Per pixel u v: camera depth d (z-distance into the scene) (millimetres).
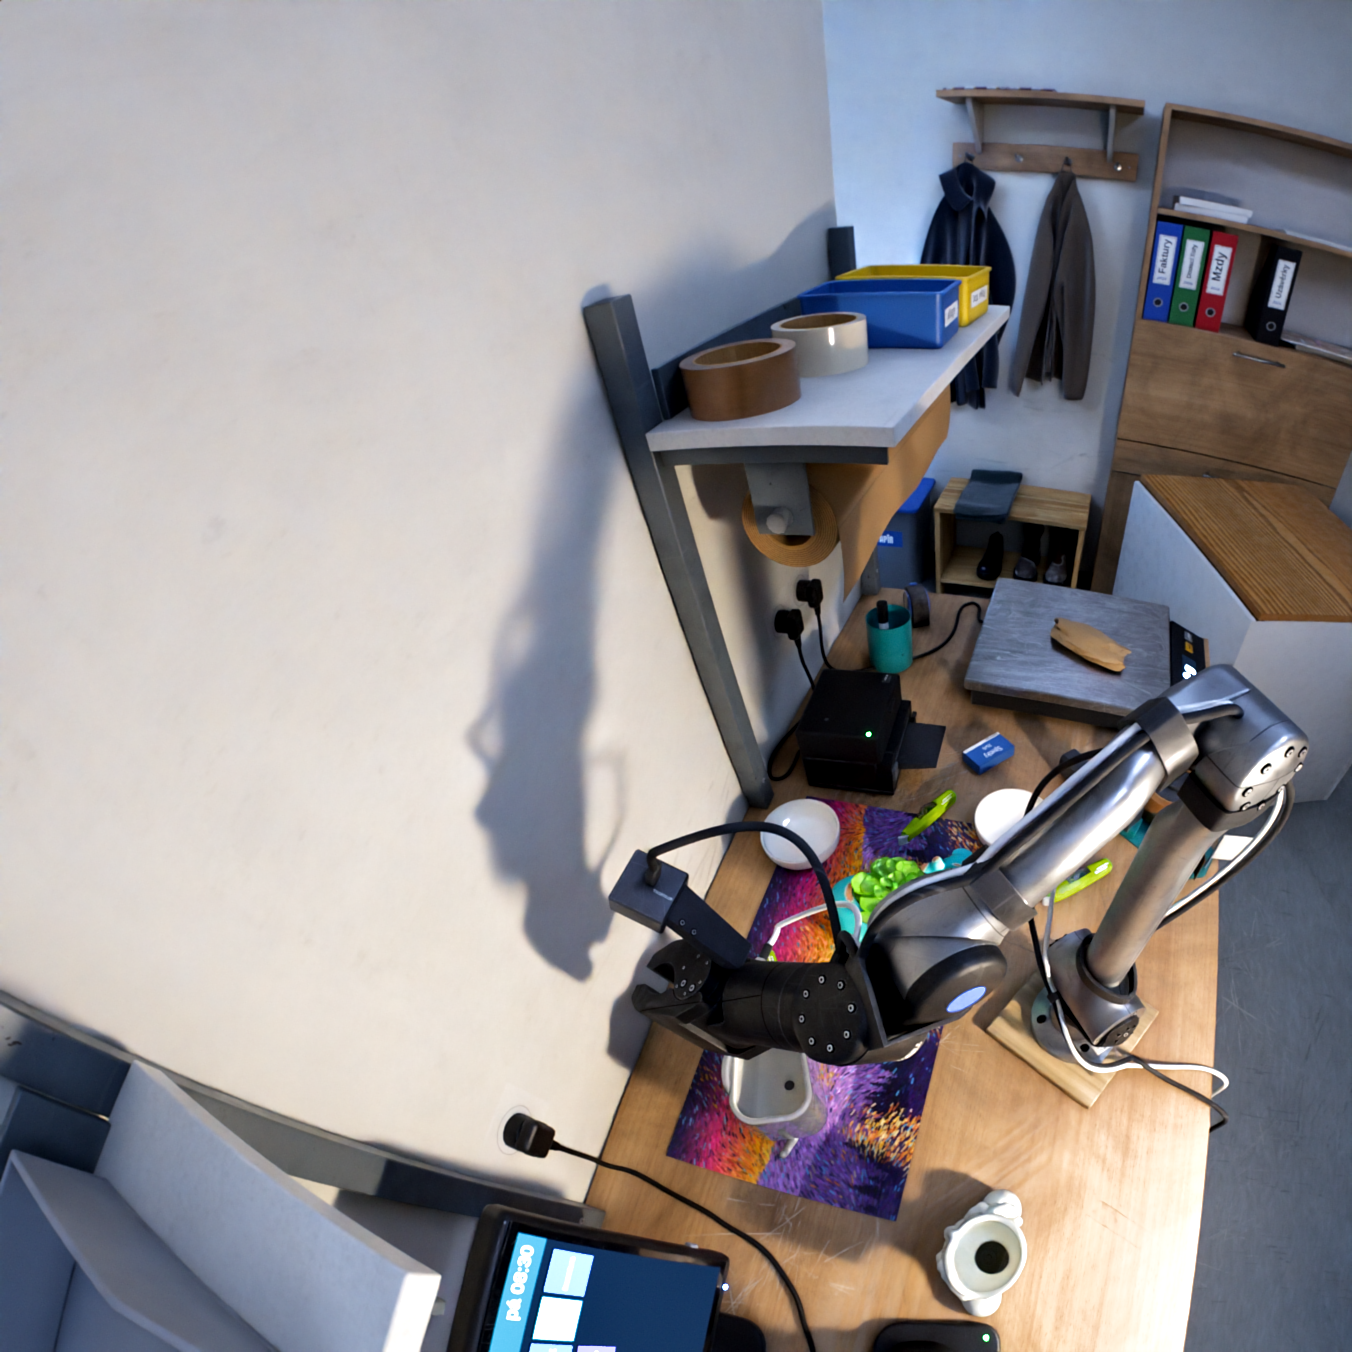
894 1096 724
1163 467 1889
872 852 889
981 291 625
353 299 189
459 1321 300
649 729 647
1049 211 1340
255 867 255
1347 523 2071
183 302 107
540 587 436
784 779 957
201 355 130
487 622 394
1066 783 331
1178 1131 704
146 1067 172
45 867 134
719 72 318
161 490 143
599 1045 661
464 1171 462
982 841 863
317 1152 285
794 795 942
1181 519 1542
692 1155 684
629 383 407
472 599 373
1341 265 1286
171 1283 115
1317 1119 1524
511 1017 512
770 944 534
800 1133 636
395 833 358
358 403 228
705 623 642
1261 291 1363
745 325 505
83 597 125
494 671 415
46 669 118
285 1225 148
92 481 109
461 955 442
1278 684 1529
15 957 121
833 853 888
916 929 366
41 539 96
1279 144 1024
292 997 291
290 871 280
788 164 487
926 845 895
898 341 553
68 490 100
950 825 912
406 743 351
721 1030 469
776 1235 646
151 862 191
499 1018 496
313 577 247
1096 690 963
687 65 284
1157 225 1224
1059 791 332
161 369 115
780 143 454
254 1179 153
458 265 238
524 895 507
